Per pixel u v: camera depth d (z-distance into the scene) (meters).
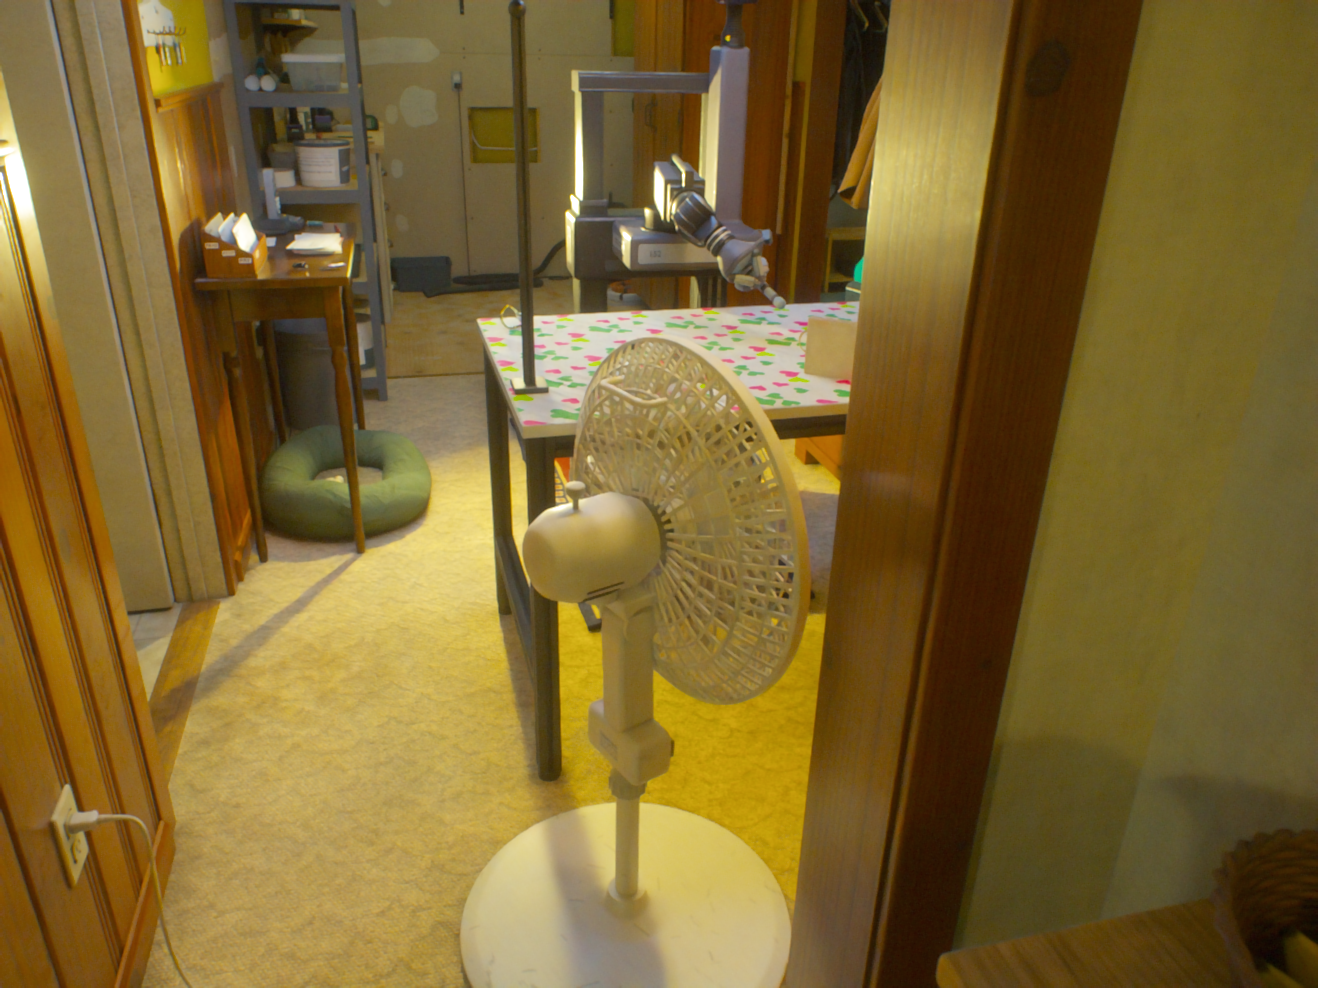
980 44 0.710
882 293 0.888
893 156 0.848
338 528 2.740
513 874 1.659
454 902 1.631
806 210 4.191
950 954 0.594
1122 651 0.950
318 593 2.528
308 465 3.000
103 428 2.218
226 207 2.873
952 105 0.752
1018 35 0.675
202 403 2.307
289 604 2.476
